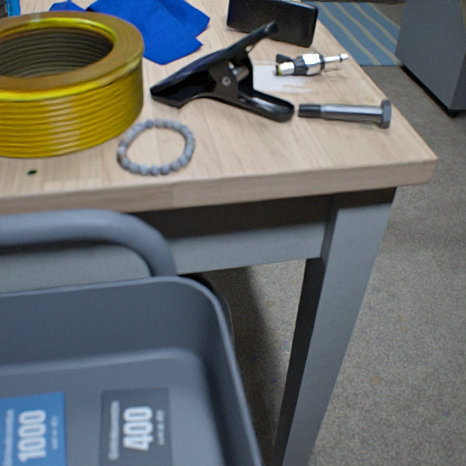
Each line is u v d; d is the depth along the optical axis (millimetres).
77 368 367
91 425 334
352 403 1077
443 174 1768
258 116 455
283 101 462
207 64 449
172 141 415
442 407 1077
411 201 1638
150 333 372
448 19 1971
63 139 382
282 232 484
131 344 375
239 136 428
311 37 572
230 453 324
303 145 424
